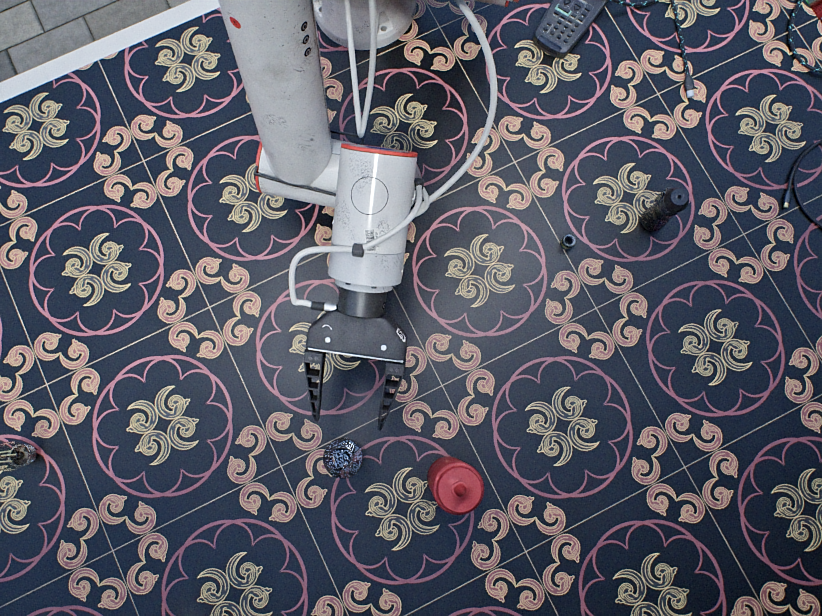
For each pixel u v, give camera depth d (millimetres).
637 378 870
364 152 655
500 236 904
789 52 955
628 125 934
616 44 957
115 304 886
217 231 905
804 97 942
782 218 910
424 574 825
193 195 914
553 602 819
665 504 841
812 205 913
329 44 956
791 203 914
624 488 844
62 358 873
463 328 881
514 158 925
